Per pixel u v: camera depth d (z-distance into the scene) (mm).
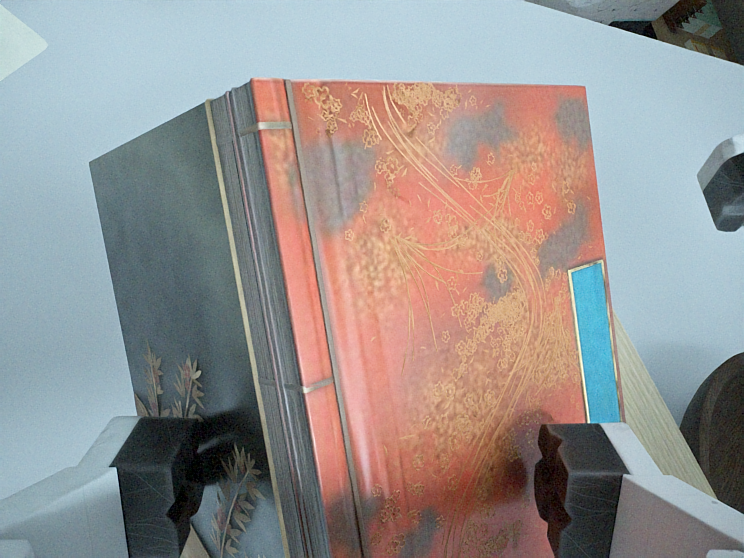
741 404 542
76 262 346
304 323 87
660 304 595
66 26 394
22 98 364
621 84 707
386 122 98
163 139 105
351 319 93
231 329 99
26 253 335
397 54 538
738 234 715
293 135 87
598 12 1986
